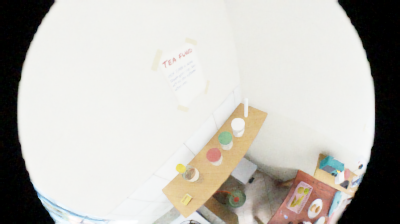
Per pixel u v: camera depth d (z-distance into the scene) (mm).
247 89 648
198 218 532
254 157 1230
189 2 244
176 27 265
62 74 104
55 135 110
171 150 445
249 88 630
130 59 223
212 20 336
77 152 172
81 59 133
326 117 289
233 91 615
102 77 190
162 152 412
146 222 520
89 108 186
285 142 657
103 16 121
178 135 442
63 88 116
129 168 322
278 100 516
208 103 503
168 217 621
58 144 118
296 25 199
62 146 130
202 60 385
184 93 384
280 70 399
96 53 156
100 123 218
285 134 616
